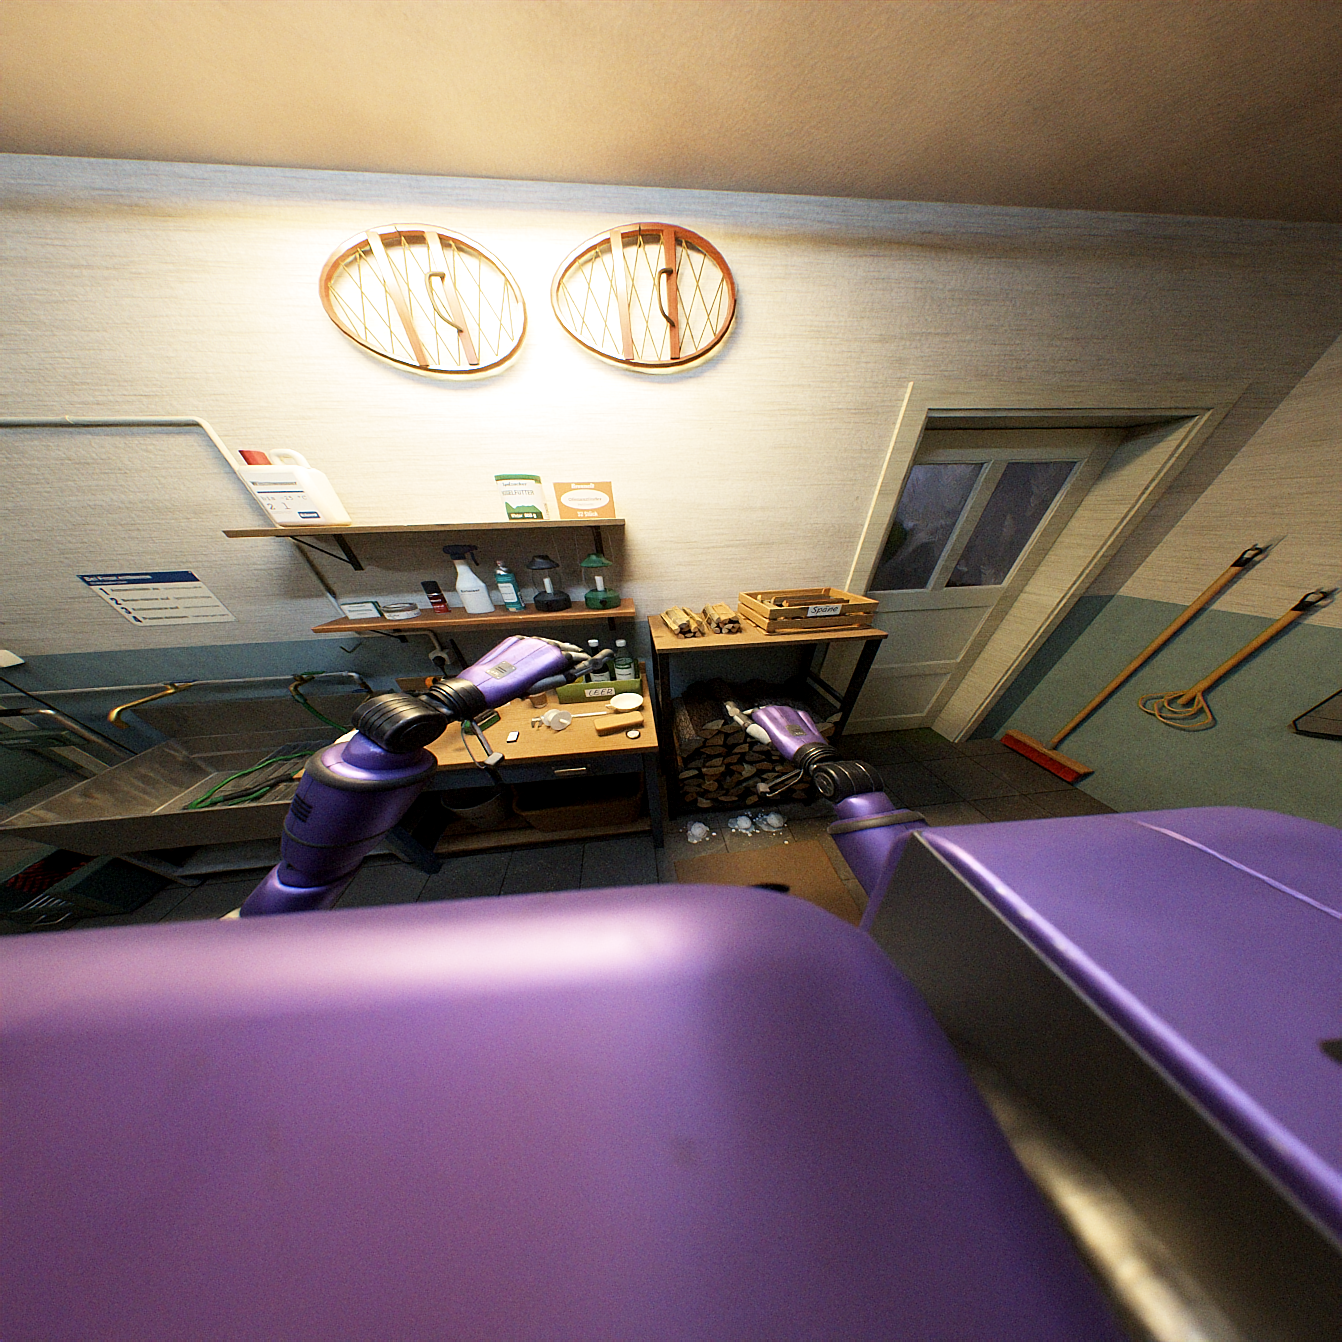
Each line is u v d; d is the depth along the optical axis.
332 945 0.061
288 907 0.437
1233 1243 0.055
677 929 0.062
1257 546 1.101
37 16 0.421
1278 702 1.096
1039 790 1.633
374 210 0.645
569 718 1.053
